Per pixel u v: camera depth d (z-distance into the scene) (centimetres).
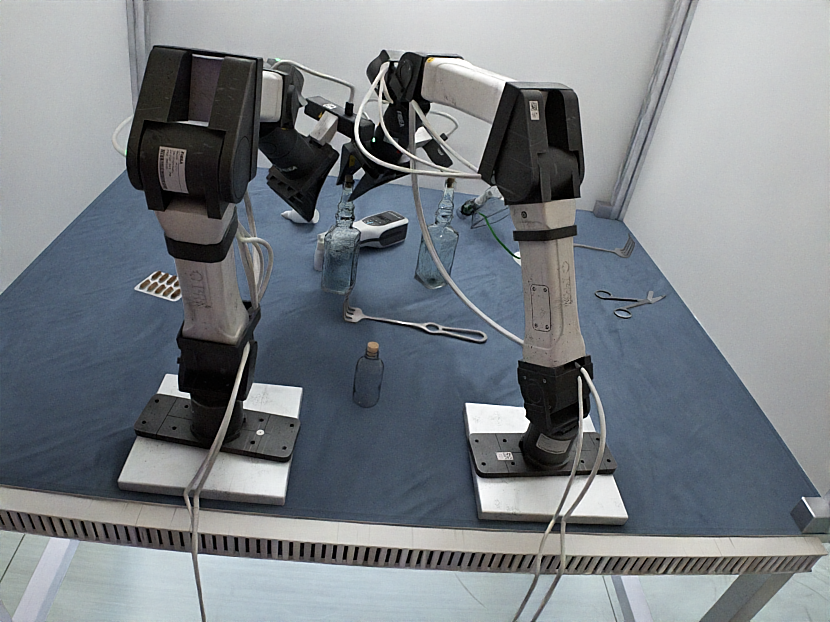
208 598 131.0
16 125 89.7
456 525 69.0
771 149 100.7
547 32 135.4
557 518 70.7
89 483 65.3
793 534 74.3
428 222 138.8
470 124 147.5
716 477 81.8
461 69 72.8
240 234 59.5
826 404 82.6
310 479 71.5
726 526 74.3
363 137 83.7
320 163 83.9
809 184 90.6
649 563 70.3
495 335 103.8
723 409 95.6
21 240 95.9
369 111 144.8
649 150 147.7
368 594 138.6
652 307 121.3
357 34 134.4
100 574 130.7
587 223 154.1
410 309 106.5
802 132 92.8
